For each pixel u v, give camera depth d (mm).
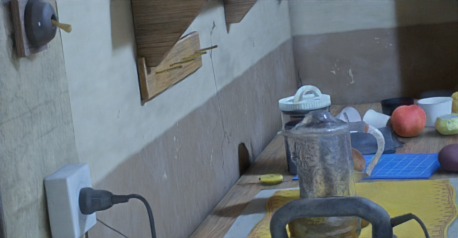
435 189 2189
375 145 2678
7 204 1372
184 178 2119
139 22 1878
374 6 3303
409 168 2428
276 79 3082
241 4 2519
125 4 1849
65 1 1588
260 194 2331
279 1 3212
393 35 3307
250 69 2762
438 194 2150
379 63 3331
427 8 3271
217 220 2199
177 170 2077
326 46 3356
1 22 1394
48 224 1489
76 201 1480
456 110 2927
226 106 2490
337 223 1824
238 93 2615
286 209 1637
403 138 2762
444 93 3306
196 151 2217
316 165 2125
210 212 2288
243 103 2659
